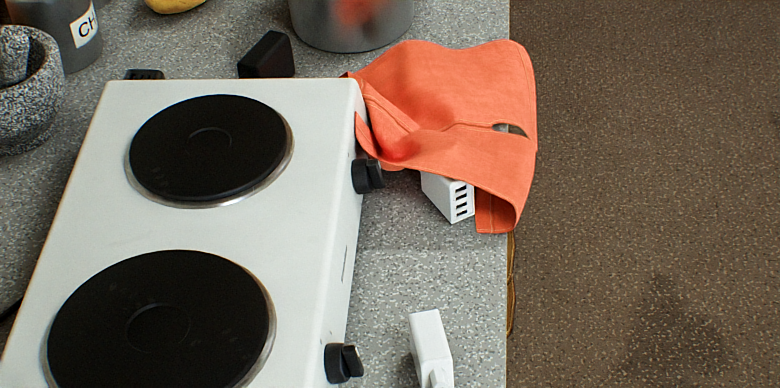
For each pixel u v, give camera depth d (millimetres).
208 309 1055
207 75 1434
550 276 2434
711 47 2925
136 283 1082
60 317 1059
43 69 1302
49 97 1317
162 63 1457
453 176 1197
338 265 1129
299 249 1114
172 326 1047
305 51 1456
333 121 1240
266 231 1133
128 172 1199
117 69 1454
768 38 2936
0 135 1310
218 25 1505
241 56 1457
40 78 1296
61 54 1433
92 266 1115
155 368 1012
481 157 1251
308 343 1034
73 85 1437
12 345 1053
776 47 2910
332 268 1109
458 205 1226
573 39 2982
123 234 1142
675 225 2512
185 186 1169
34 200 1298
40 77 1296
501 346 1118
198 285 1076
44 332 1062
